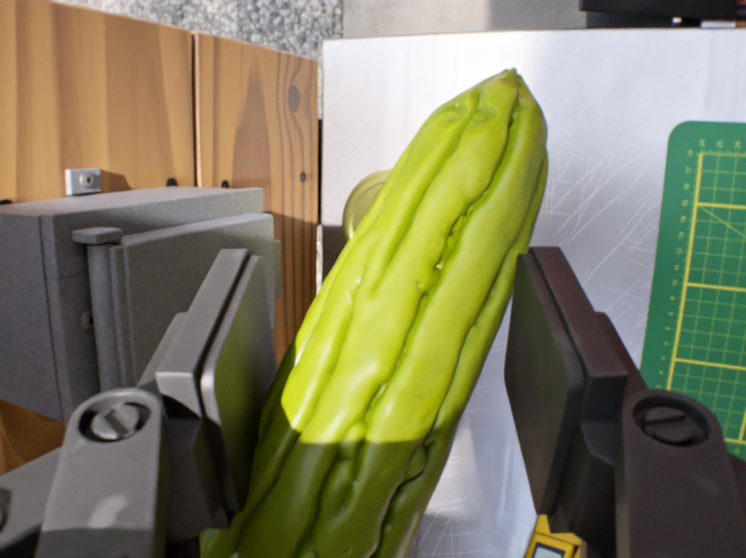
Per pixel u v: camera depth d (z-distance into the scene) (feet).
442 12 4.076
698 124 1.074
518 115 0.386
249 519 0.316
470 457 1.444
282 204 1.334
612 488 0.231
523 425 0.331
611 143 1.161
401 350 0.331
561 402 0.256
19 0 0.702
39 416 0.810
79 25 0.791
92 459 0.218
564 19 3.730
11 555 0.206
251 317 0.334
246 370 0.321
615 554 0.242
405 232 0.356
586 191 1.203
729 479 0.192
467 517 1.481
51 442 0.832
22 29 0.713
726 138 1.056
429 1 4.098
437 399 0.326
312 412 0.330
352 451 0.316
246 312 0.322
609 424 0.247
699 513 0.181
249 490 0.322
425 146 0.377
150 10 5.194
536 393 0.302
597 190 1.193
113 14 0.844
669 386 1.194
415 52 1.302
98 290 0.622
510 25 3.892
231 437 0.287
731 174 1.065
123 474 0.212
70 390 0.635
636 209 1.165
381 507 0.309
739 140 1.046
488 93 0.384
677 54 1.070
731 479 0.192
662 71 1.089
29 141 0.749
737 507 0.182
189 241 0.719
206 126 1.070
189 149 1.037
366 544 0.306
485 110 0.378
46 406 0.667
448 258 0.351
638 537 0.176
